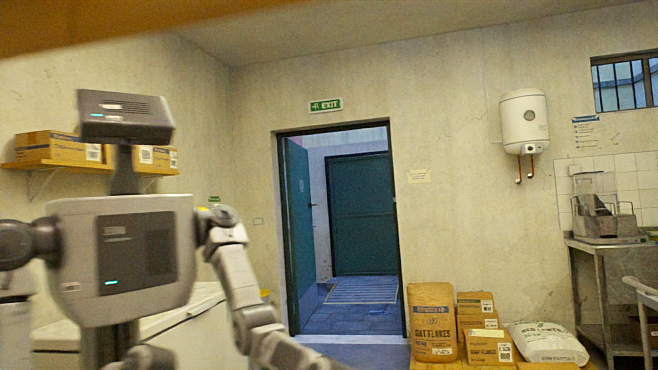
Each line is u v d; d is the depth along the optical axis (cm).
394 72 370.7
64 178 212.5
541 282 335.4
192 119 336.3
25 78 195.9
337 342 377.9
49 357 164.1
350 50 381.3
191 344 201.1
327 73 385.8
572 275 324.6
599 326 315.8
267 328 78.3
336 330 414.1
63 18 15.8
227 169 388.7
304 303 438.6
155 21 16.6
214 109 373.6
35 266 193.1
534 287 336.5
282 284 397.2
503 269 342.7
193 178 330.5
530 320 336.3
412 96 366.1
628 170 323.2
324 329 420.2
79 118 81.9
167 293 90.5
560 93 337.3
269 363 70.9
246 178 401.6
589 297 326.7
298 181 457.6
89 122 81.7
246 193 401.0
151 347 62.1
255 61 397.6
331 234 659.5
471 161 352.0
